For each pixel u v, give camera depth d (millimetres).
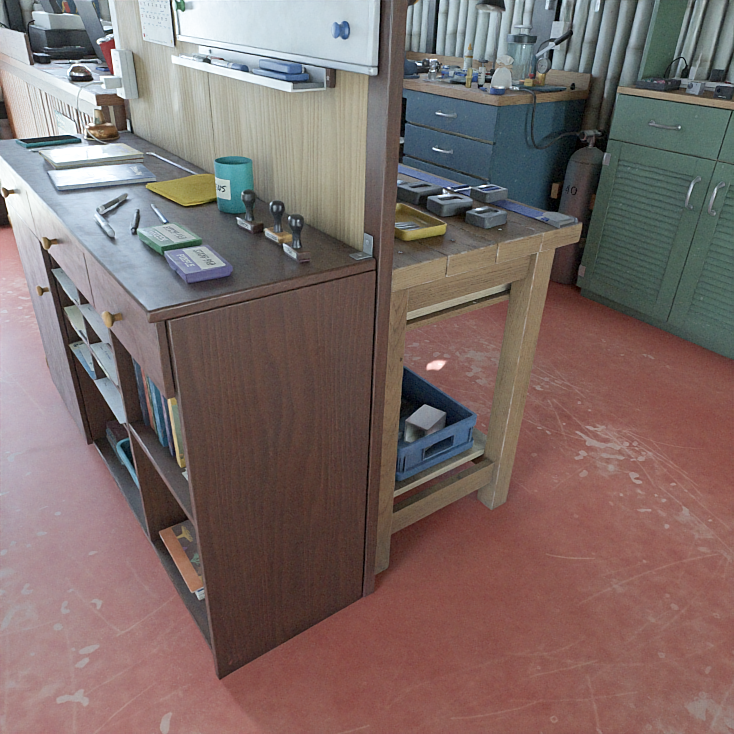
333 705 1262
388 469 1394
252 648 1320
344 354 1109
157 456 1246
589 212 3024
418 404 1849
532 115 2840
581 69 3078
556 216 1366
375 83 943
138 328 965
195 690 1279
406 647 1380
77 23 2930
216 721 1226
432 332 2696
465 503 1783
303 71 1051
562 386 2349
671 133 2471
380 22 898
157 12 1509
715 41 2581
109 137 1810
